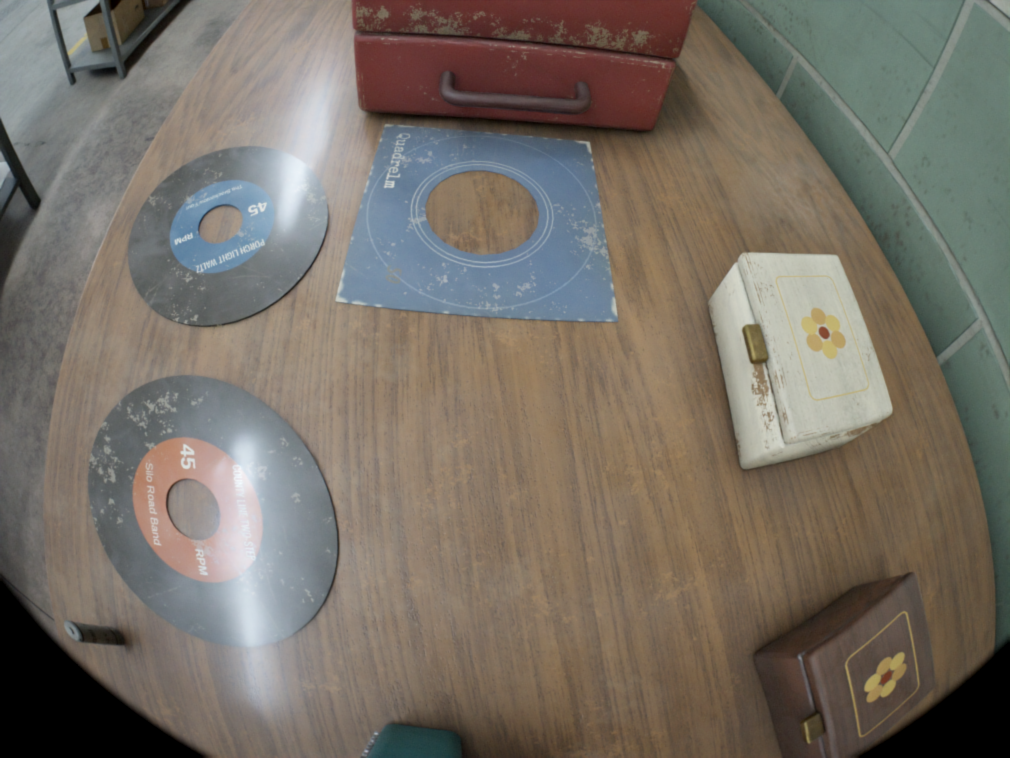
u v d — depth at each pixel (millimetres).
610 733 99
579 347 288
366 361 259
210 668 84
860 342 233
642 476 228
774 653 118
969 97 290
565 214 367
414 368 262
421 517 197
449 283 309
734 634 148
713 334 304
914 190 364
